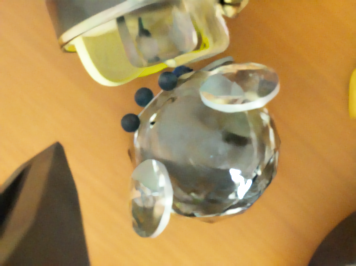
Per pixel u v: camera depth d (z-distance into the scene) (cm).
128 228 21.5
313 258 21.1
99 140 21.3
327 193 21.2
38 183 8.4
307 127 21.1
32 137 21.3
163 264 21.6
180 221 21.4
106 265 21.6
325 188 21.2
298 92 21.0
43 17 21.0
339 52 20.8
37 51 21.1
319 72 20.9
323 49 20.8
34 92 21.2
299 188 21.2
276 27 20.8
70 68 21.1
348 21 20.7
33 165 9.9
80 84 21.2
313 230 21.3
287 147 21.1
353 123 21.0
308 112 21.0
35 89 21.2
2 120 21.3
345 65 20.8
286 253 21.4
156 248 21.5
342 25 20.7
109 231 21.5
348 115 21.0
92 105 21.2
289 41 20.8
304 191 21.2
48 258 6.3
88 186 21.4
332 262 19.5
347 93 20.9
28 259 5.8
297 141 21.1
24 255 5.8
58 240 6.9
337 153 21.1
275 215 21.3
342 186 21.2
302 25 20.8
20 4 21.0
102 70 18.6
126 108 21.2
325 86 20.9
